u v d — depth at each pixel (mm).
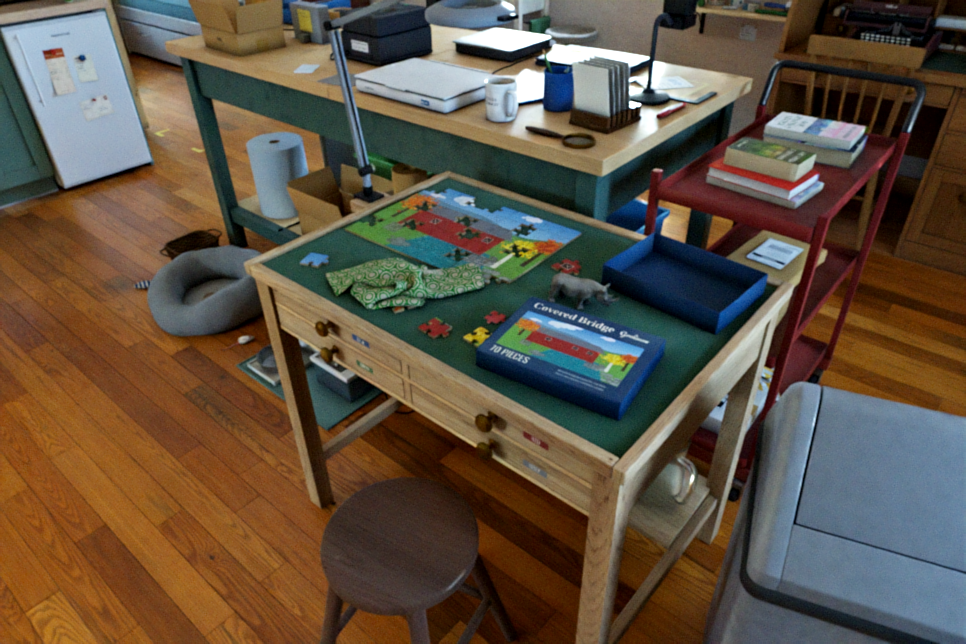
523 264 1419
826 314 2584
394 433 2101
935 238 2795
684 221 3246
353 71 2203
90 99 3559
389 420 2150
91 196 3624
